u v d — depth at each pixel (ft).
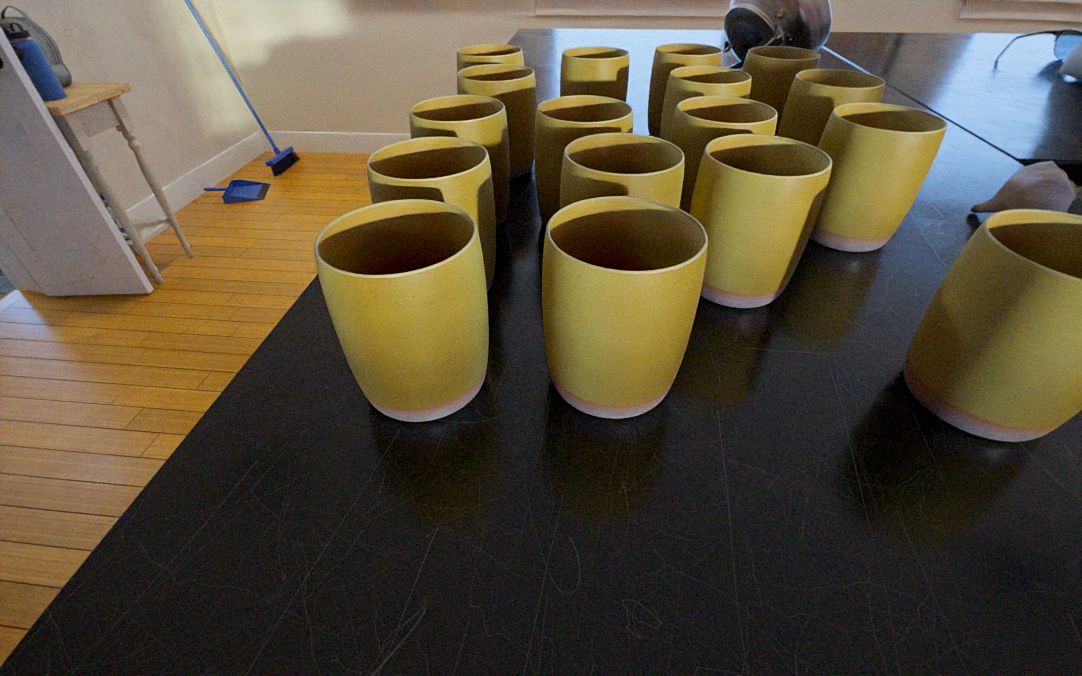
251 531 0.775
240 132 11.052
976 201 1.650
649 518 0.786
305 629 0.666
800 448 0.886
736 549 0.745
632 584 0.708
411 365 0.817
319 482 0.842
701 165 1.107
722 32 4.180
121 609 0.688
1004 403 0.826
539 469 0.859
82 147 6.169
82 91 6.273
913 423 0.927
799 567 0.723
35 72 5.739
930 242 1.444
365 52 10.309
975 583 0.703
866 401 0.971
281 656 0.642
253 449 0.896
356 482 0.842
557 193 1.383
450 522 0.784
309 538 0.765
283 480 0.845
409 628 0.666
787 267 1.121
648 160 1.203
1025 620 0.665
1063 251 0.880
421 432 0.923
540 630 0.663
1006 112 2.404
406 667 0.631
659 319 0.770
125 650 0.648
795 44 2.743
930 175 1.820
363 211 0.892
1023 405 0.813
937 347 0.886
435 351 0.815
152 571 0.728
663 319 0.773
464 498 0.817
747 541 0.755
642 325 0.769
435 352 0.816
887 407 0.958
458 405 0.935
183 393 5.737
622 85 1.916
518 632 0.661
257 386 1.018
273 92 11.017
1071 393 0.778
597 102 1.448
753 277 1.121
